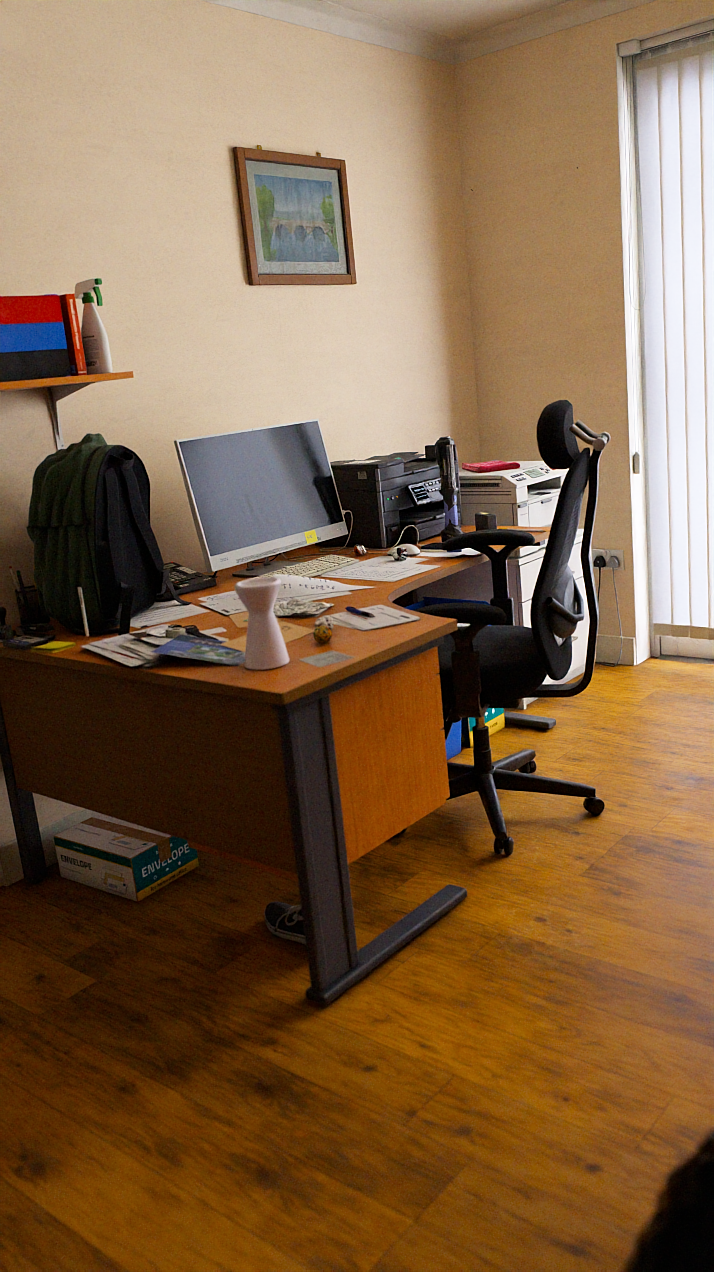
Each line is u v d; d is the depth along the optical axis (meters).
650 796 3.168
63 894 2.927
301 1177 1.807
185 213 3.316
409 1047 2.121
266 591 2.194
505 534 3.204
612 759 3.479
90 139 3.030
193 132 3.313
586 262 4.158
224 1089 2.052
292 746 2.138
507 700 2.846
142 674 2.332
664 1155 1.773
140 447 3.259
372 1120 1.926
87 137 3.022
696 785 3.212
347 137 3.856
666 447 4.219
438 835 3.053
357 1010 2.261
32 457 2.974
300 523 3.372
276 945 2.552
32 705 2.759
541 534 3.547
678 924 2.464
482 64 4.225
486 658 2.920
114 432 3.180
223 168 3.419
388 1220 1.697
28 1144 1.955
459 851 2.941
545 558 2.669
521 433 4.537
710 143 3.819
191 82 3.290
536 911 2.585
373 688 2.381
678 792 3.176
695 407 4.098
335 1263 1.626
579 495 2.758
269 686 2.111
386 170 4.040
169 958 2.543
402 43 4.031
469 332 4.551
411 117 4.127
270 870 2.364
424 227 4.249
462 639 2.726
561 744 3.656
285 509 3.329
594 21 3.904
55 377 2.715
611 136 3.971
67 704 2.650
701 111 3.806
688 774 3.299
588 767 3.433
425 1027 2.179
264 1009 2.298
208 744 2.326
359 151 3.913
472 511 3.978
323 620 2.483
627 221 4.062
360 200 3.940
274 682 2.136
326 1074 2.065
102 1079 2.119
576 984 2.273
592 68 3.952
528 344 4.409
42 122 2.909
